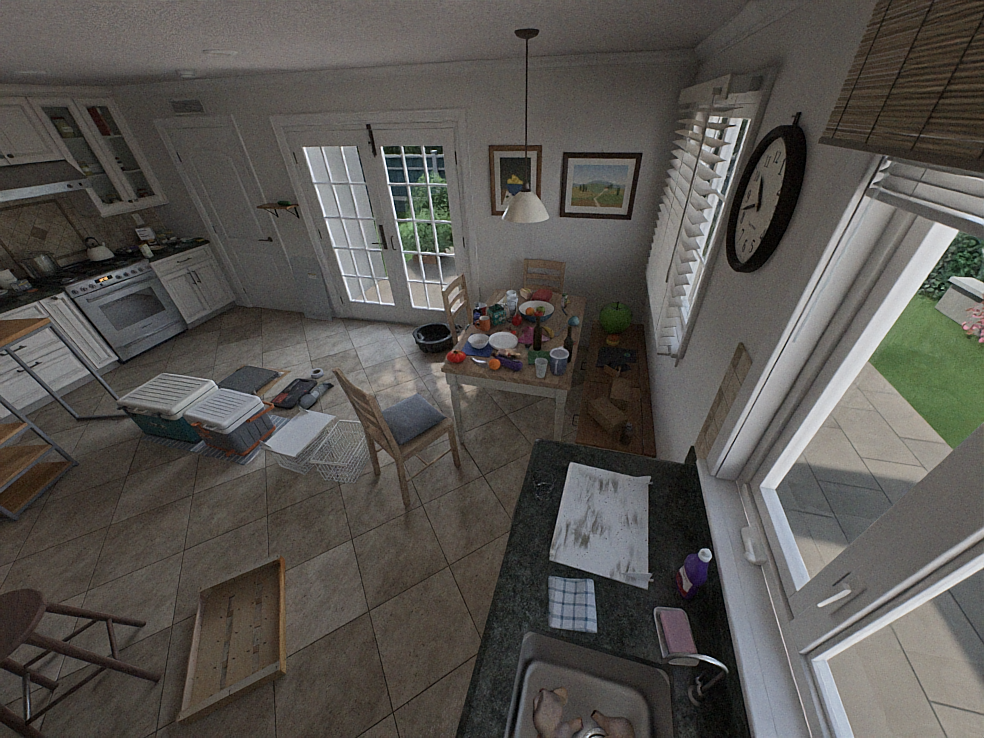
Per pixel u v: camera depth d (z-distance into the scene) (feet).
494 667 3.066
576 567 3.708
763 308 3.301
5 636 4.022
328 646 5.654
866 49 1.933
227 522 7.434
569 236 10.652
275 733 4.849
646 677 3.310
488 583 6.382
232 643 5.684
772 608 2.835
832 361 2.618
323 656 5.548
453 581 6.419
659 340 6.186
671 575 3.644
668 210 7.065
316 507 7.689
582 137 9.113
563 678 3.623
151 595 6.297
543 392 7.408
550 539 3.982
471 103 9.286
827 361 2.673
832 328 2.609
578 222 10.354
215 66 8.230
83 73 8.365
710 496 3.672
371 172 11.032
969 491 1.548
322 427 8.500
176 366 12.204
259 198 12.493
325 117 10.338
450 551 6.863
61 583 6.474
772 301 3.149
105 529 7.339
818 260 2.452
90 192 11.451
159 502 7.849
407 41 6.202
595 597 3.495
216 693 4.994
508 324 9.018
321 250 13.162
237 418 8.445
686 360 5.652
